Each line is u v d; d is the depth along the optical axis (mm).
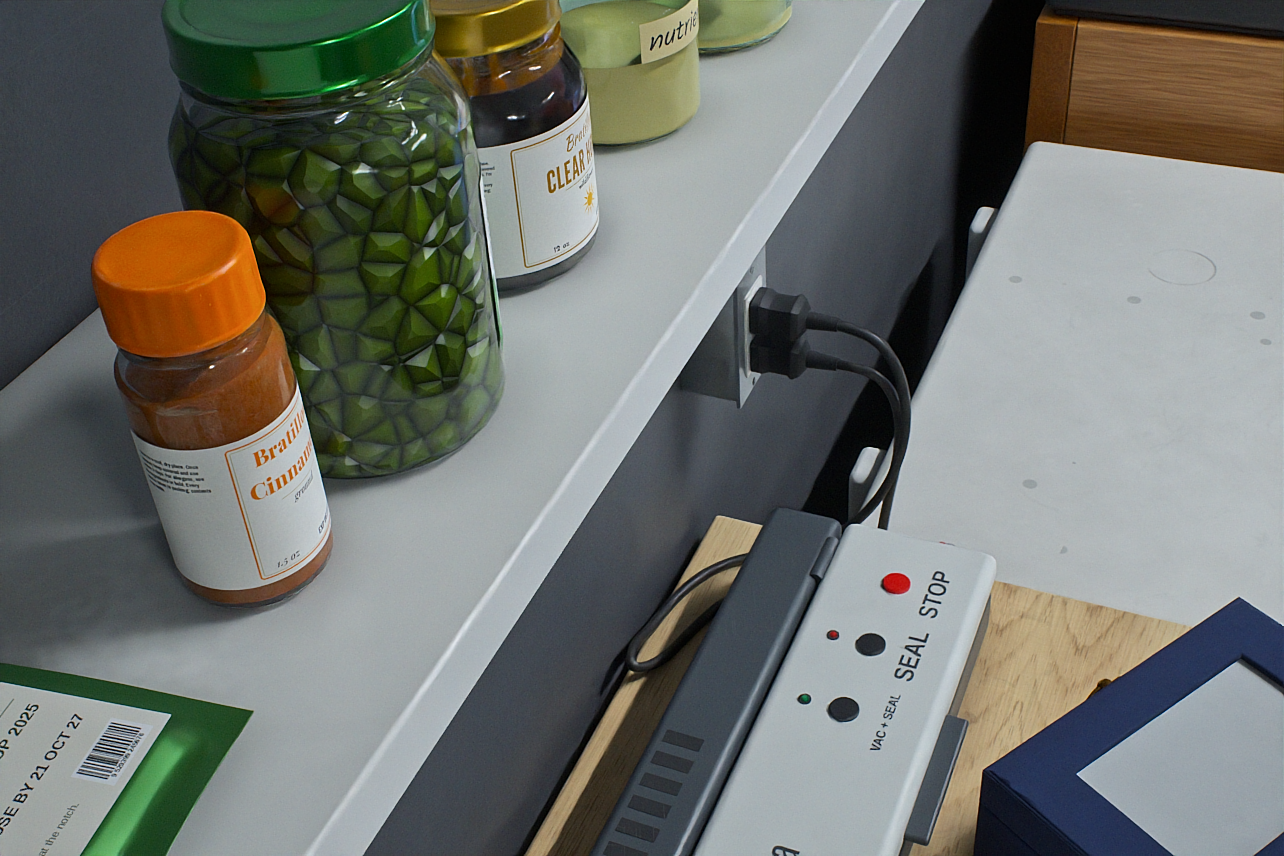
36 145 508
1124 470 1329
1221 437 1353
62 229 527
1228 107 1726
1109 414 1389
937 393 1431
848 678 997
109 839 351
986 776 916
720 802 930
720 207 568
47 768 364
